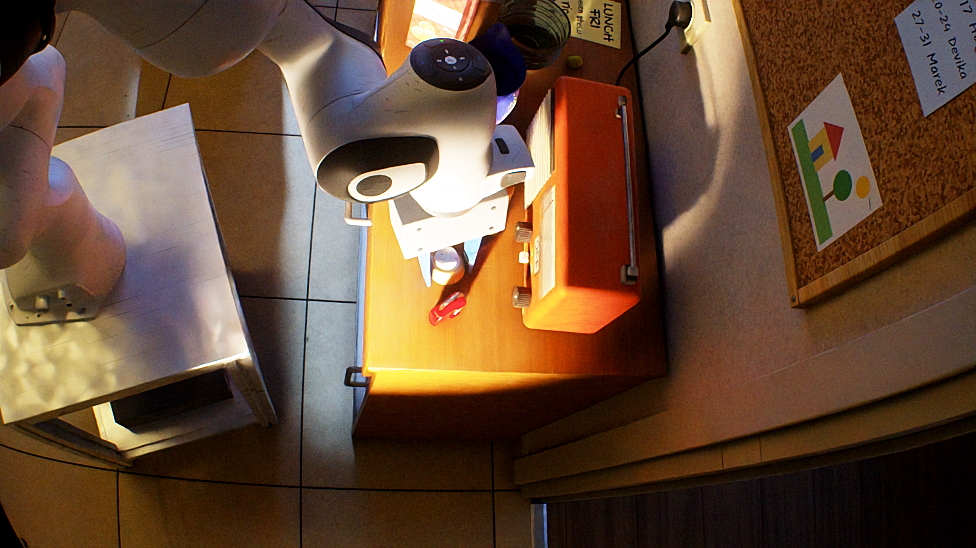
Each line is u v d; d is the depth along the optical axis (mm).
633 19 1208
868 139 609
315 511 1591
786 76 742
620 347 988
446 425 1468
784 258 732
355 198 639
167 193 959
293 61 632
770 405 749
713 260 919
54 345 844
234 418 1472
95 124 1735
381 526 1619
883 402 597
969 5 451
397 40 1058
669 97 1064
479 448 1742
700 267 951
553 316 891
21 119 556
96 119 1740
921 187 539
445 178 690
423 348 917
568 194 852
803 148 711
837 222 654
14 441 1406
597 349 978
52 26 339
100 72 1784
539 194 934
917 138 543
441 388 1056
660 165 1087
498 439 1748
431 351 919
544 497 1710
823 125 678
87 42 1800
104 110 1755
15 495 1351
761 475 862
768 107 778
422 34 1017
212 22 409
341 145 599
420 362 910
